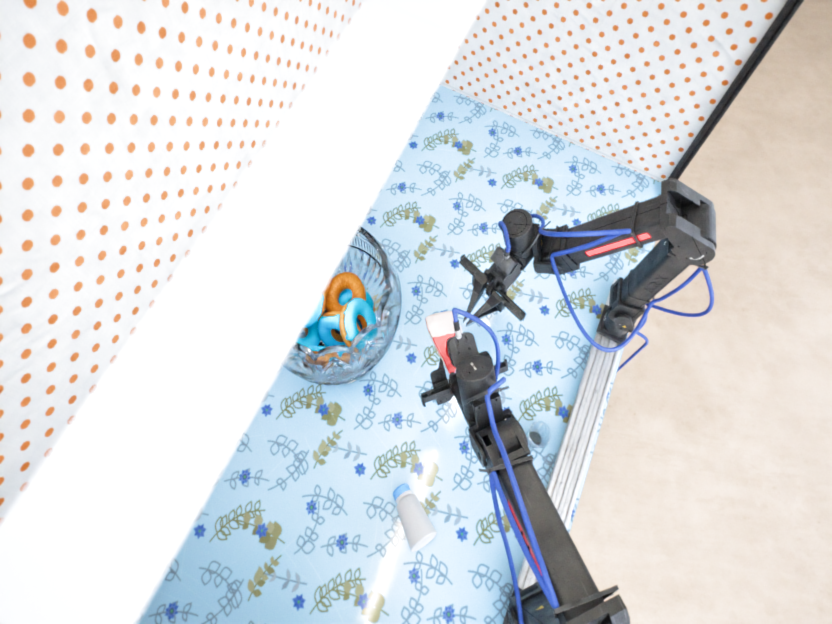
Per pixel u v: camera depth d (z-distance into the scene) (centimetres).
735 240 230.7
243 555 100.1
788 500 187.6
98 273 69.1
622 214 85.7
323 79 16.4
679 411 200.4
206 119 77.6
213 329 13.0
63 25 52.7
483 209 131.4
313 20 94.4
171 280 13.6
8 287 57.7
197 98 74.2
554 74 126.0
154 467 11.7
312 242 14.0
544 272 98.4
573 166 136.7
